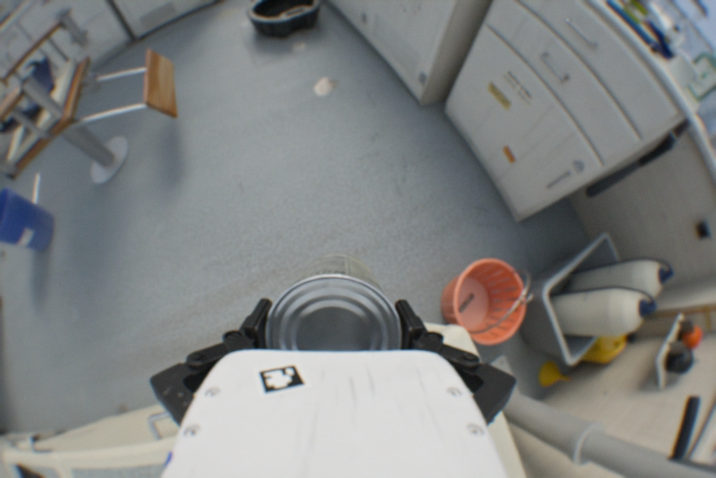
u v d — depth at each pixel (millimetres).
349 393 76
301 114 1137
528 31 523
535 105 655
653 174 586
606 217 890
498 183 1051
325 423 63
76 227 959
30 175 1038
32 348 755
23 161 514
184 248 960
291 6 1362
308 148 1089
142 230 972
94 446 277
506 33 596
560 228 1041
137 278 917
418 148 1109
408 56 1029
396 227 1011
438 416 66
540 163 746
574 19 373
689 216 464
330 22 1354
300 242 984
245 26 1345
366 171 1069
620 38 295
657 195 594
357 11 1170
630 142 406
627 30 265
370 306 146
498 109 814
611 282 641
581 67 440
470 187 1070
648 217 664
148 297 900
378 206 1031
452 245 1000
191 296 913
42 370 732
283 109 1144
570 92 514
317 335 147
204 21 1385
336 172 1063
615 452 246
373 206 1030
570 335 777
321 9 1403
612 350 626
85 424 698
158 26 1360
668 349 404
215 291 923
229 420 61
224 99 1160
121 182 1030
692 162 397
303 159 1075
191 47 1295
